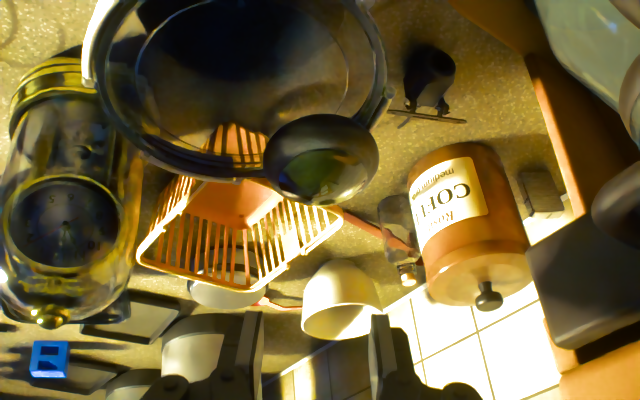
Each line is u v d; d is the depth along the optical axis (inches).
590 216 9.28
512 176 25.91
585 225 9.31
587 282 9.00
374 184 25.52
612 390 8.70
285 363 40.97
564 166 14.75
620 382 8.64
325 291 28.30
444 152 23.63
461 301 23.30
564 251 9.49
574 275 9.22
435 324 31.78
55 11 17.31
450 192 22.55
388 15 18.56
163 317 33.52
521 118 22.93
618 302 8.49
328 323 31.01
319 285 28.73
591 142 16.53
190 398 7.74
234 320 34.08
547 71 17.60
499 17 16.71
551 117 15.89
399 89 21.18
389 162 24.42
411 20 18.78
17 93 18.22
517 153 24.65
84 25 17.82
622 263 8.61
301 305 34.04
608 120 18.52
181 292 31.67
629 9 9.91
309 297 28.84
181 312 33.54
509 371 27.10
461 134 23.40
